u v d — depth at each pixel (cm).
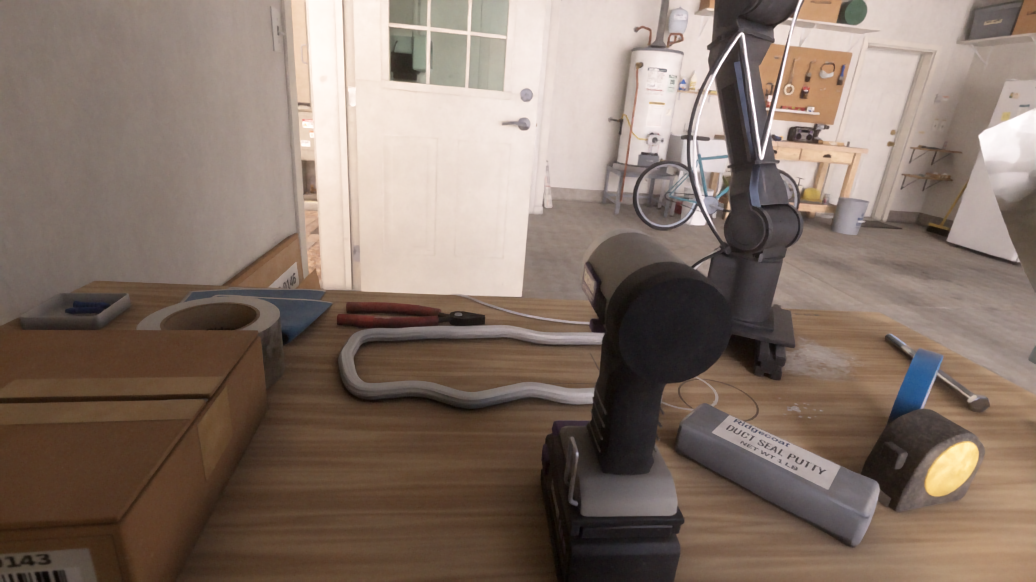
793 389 58.3
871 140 634.5
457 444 44.0
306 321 61.2
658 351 24.7
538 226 464.4
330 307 68.9
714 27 63.8
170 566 29.3
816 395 57.4
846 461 46.4
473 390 52.4
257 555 32.1
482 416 48.2
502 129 256.2
